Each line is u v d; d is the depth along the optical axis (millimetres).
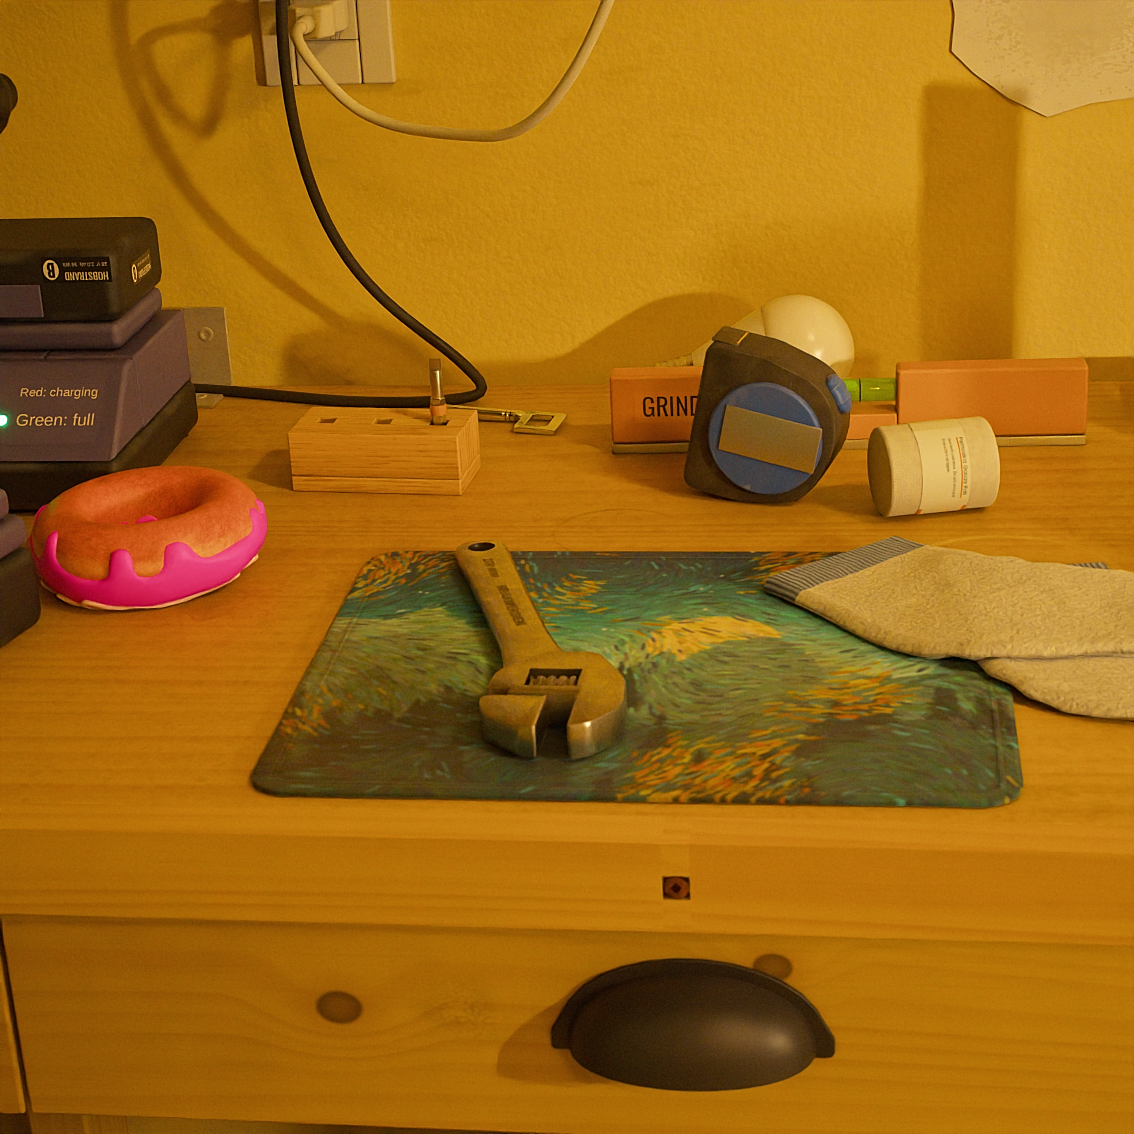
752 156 1175
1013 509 1020
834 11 1141
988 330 1193
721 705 842
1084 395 1085
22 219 1134
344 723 843
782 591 929
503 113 1183
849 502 1038
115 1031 861
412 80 1183
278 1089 861
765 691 851
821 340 1127
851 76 1152
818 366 1026
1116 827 749
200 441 1163
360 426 1079
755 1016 804
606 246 1203
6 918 847
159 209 1227
